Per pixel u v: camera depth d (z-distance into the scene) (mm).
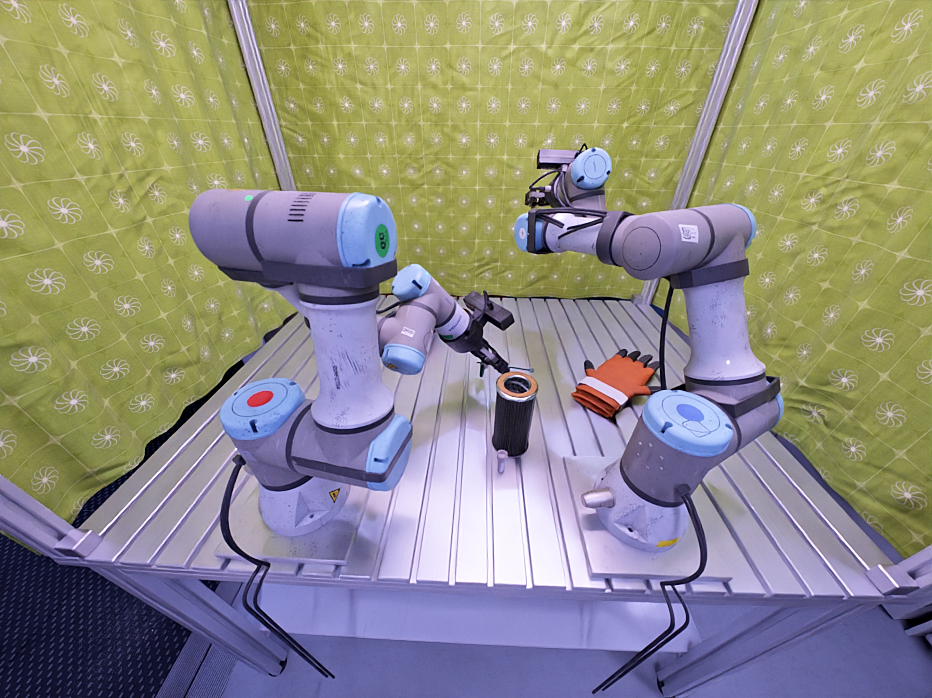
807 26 581
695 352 430
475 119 845
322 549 428
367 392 332
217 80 693
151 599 545
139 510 482
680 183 891
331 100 827
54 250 438
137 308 558
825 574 416
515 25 744
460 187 939
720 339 399
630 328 953
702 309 405
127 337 543
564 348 863
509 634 787
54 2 428
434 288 493
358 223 246
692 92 799
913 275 427
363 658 918
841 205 515
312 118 861
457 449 583
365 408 331
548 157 661
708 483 528
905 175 440
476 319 587
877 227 474
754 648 576
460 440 616
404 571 419
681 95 805
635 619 812
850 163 509
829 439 531
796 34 602
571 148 880
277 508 420
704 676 699
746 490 517
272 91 833
